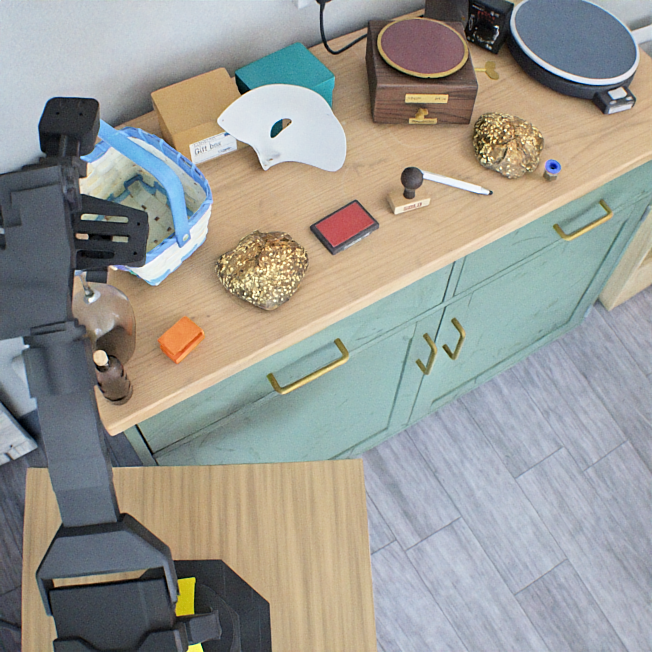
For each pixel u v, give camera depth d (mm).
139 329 986
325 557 978
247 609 935
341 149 1073
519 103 1184
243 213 1072
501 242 1162
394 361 1353
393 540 1711
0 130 1047
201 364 964
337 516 1004
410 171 1022
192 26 1093
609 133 1161
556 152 1137
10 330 492
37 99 1042
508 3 1161
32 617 925
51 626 921
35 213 490
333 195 1088
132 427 1001
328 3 1198
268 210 1074
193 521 997
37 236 492
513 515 1737
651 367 1918
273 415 1254
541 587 1654
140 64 1100
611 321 1981
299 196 1086
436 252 1046
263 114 1055
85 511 520
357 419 1513
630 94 1167
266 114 1056
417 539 1712
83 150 599
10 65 964
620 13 1662
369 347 1219
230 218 1068
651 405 1867
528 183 1106
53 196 492
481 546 1703
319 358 1147
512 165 1096
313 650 919
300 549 983
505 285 1329
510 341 1660
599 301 2009
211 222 1064
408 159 1121
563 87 1173
